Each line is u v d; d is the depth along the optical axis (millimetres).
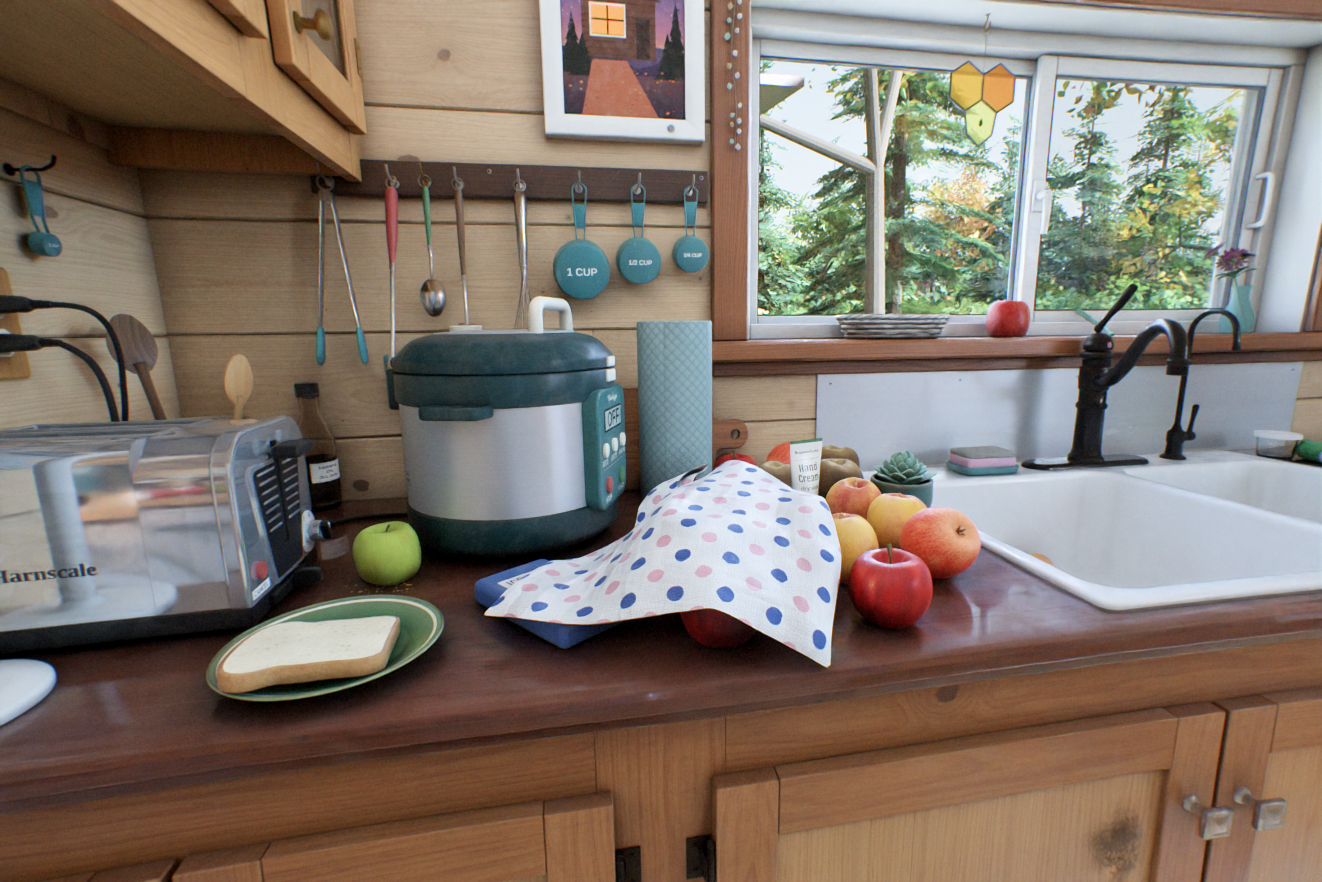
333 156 785
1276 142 1312
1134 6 1096
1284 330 1332
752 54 1114
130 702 458
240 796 473
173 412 914
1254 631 578
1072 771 607
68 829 454
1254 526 859
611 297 1022
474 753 504
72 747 411
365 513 924
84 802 452
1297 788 681
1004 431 1208
